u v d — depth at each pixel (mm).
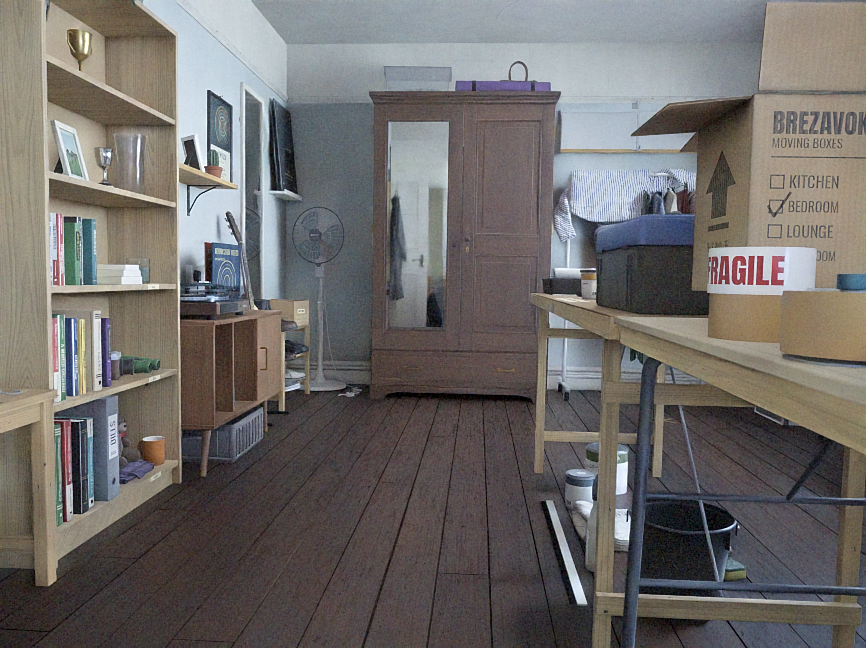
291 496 2480
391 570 1868
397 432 3532
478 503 2438
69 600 1662
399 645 1487
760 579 1849
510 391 4406
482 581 1810
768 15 871
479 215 4356
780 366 514
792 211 902
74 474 1992
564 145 4801
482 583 1798
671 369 1778
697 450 3255
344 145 4980
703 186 1081
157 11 2981
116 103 2199
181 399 2632
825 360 518
